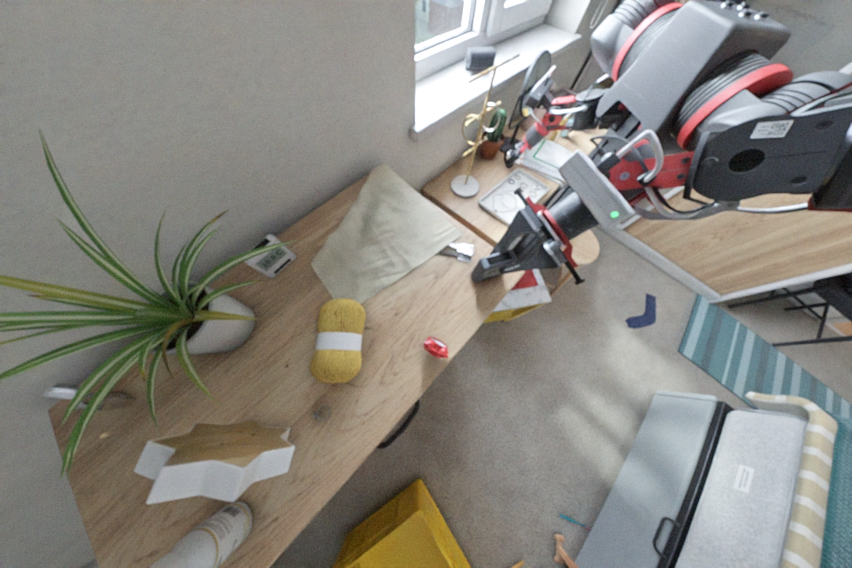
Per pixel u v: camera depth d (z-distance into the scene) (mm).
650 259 1493
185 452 186
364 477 1014
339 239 381
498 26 624
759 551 514
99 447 275
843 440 535
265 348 332
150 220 268
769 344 1272
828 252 860
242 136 284
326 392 310
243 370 319
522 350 1254
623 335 1294
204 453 192
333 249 376
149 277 309
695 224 1185
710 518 640
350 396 309
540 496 990
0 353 228
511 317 1191
